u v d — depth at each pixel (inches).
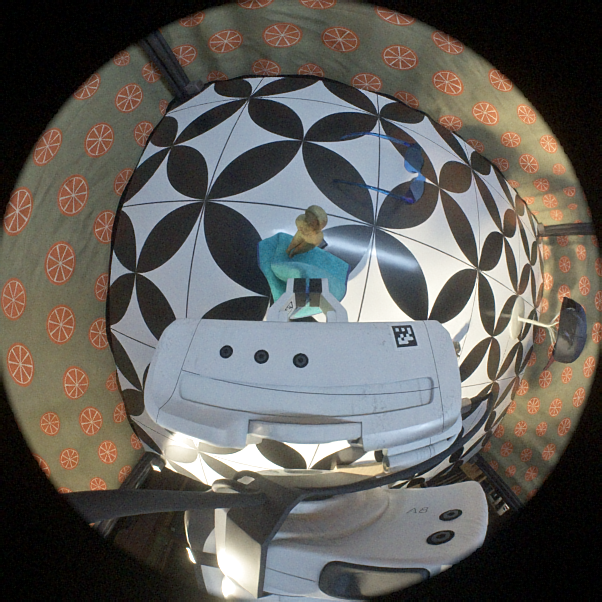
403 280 11.60
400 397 3.00
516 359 13.15
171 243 11.09
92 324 9.92
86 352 8.78
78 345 7.92
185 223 10.94
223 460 13.71
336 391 3.23
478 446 15.57
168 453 13.91
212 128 9.83
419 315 11.92
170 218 10.85
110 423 9.98
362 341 3.76
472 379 12.96
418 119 9.54
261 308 11.74
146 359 12.21
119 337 11.96
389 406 2.92
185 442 13.45
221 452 13.51
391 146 10.22
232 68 7.09
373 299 11.74
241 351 3.73
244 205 10.89
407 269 11.51
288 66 7.57
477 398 2.89
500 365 13.01
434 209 10.91
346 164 10.54
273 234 11.17
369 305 11.79
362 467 13.37
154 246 11.08
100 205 8.19
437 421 2.44
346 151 10.38
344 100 9.50
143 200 10.51
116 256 11.04
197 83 7.48
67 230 5.31
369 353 3.58
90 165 4.83
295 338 3.89
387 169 10.55
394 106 9.40
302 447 13.33
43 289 3.69
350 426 2.49
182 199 10.69
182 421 2.41
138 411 13.06
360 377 3.28
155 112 7.69
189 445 13.50
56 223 3.90
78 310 7.98
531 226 10.55
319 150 10.38
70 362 6.49
